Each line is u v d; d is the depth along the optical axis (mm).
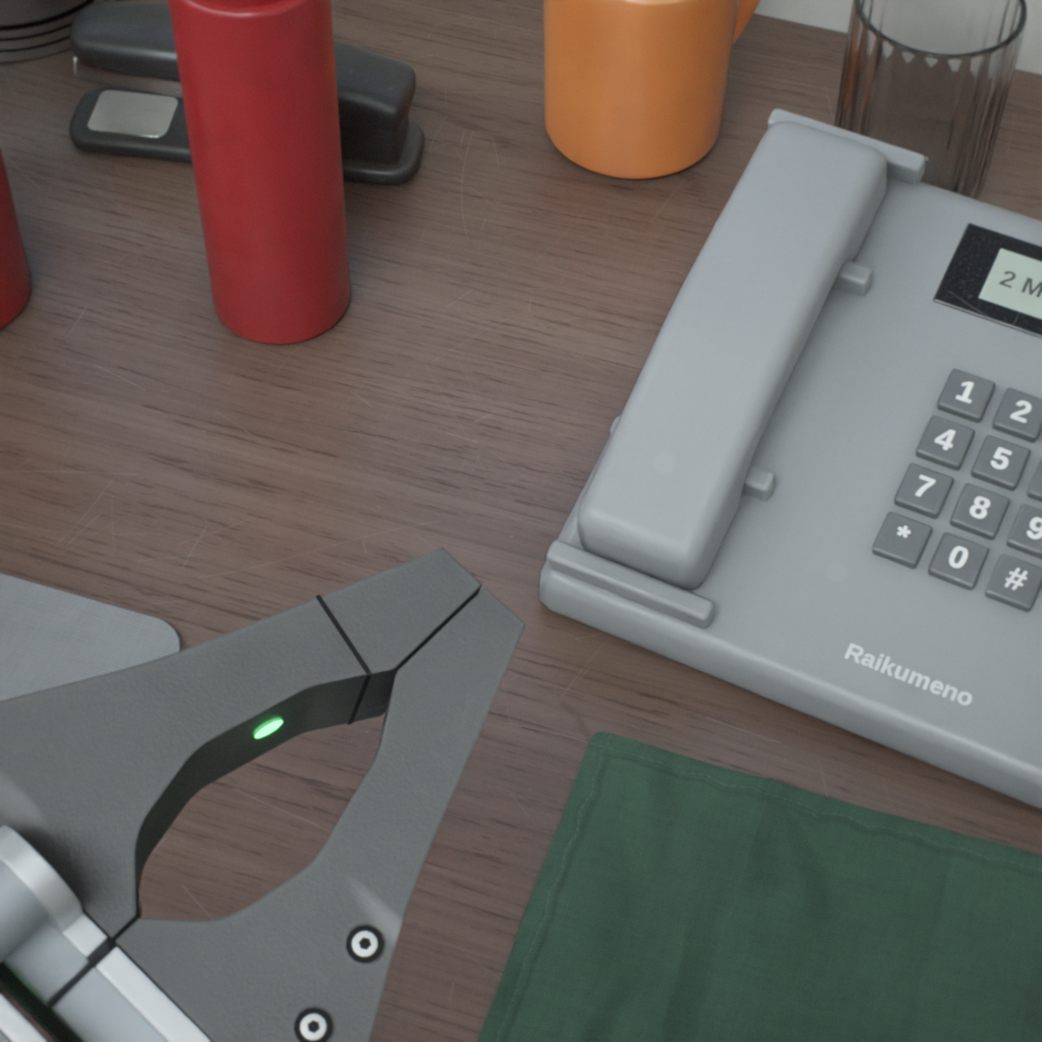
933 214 764
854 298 753
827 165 740
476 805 684
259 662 318
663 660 722
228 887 664
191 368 807
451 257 848
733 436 696
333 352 813
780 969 647
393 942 304
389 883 307
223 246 780
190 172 879
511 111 906
